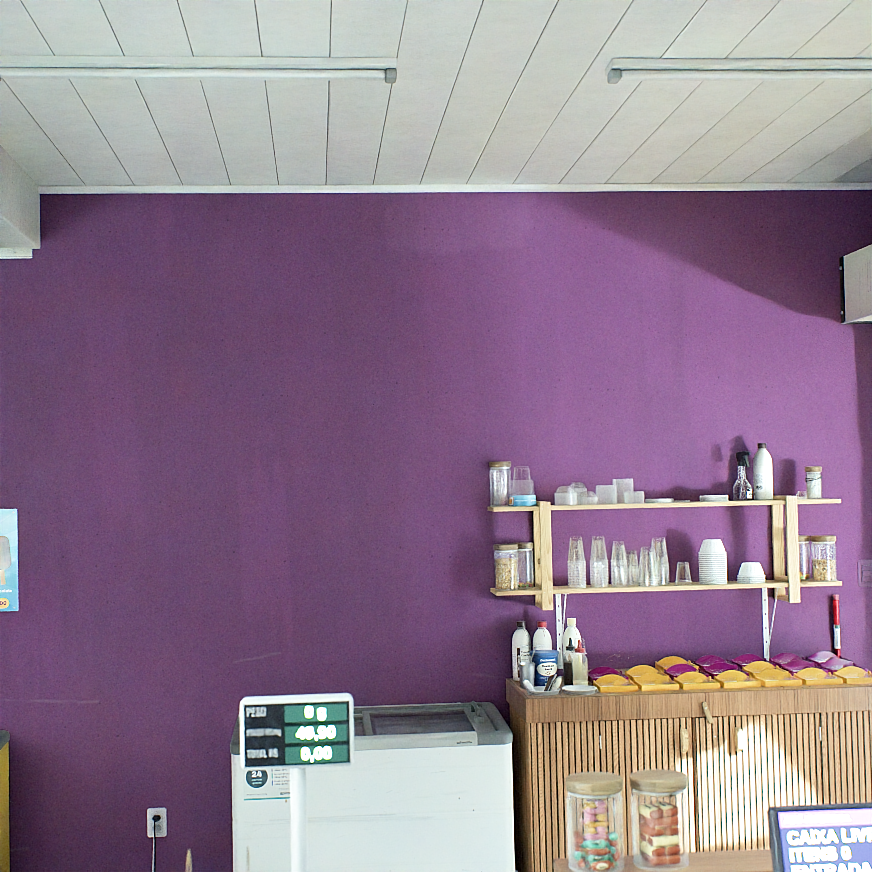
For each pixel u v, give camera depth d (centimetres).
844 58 427.9
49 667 576.5
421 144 523.8
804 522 606.6
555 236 601.2
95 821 576.1
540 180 592.5
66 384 580.9
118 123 484.2
